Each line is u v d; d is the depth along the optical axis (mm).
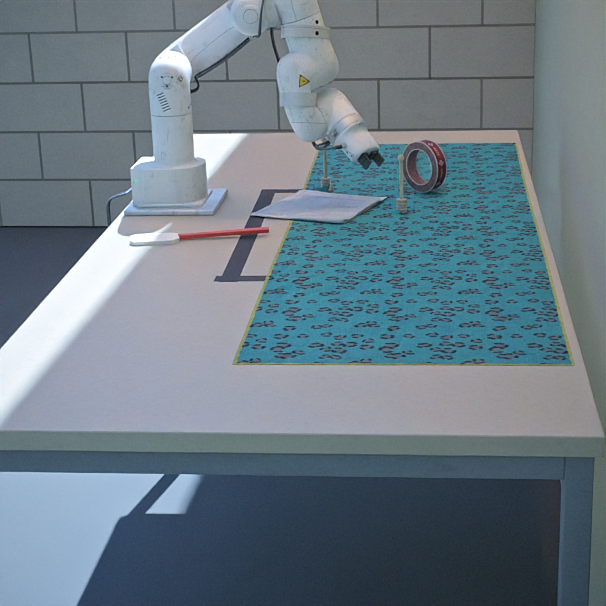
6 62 5282
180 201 2547
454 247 2257
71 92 5287
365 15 5036
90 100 5287
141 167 2550
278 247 2296
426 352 1785
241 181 2780
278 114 5203
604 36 2101
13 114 5348
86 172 5387
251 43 5128
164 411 1624
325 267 2171
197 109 5241
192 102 5235
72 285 2126
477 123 5113
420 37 5036
